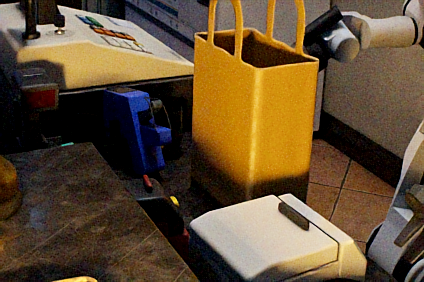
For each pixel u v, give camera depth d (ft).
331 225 2.863
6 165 2.295
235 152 3.613
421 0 5.420
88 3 17.692
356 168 11.480
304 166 3.655
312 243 2.700
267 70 3.334
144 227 2.266
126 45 4.539
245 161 3.524
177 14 12.063
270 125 3.457
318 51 5.236
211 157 3.863
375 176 11.231
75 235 2.195
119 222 2.286
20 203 2.329
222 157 3.748
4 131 4.455
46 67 4.243
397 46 5.490
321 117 12.479
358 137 11.585
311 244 2.693
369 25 5.347
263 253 2.620
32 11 4.255
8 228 2.207
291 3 11.215
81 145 2.834
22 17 4.813
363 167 11.528
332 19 5.194
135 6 13.884
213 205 3.874
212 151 3.843
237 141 3.579
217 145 3.780
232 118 3.591
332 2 11.838
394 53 10.567
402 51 10.393
